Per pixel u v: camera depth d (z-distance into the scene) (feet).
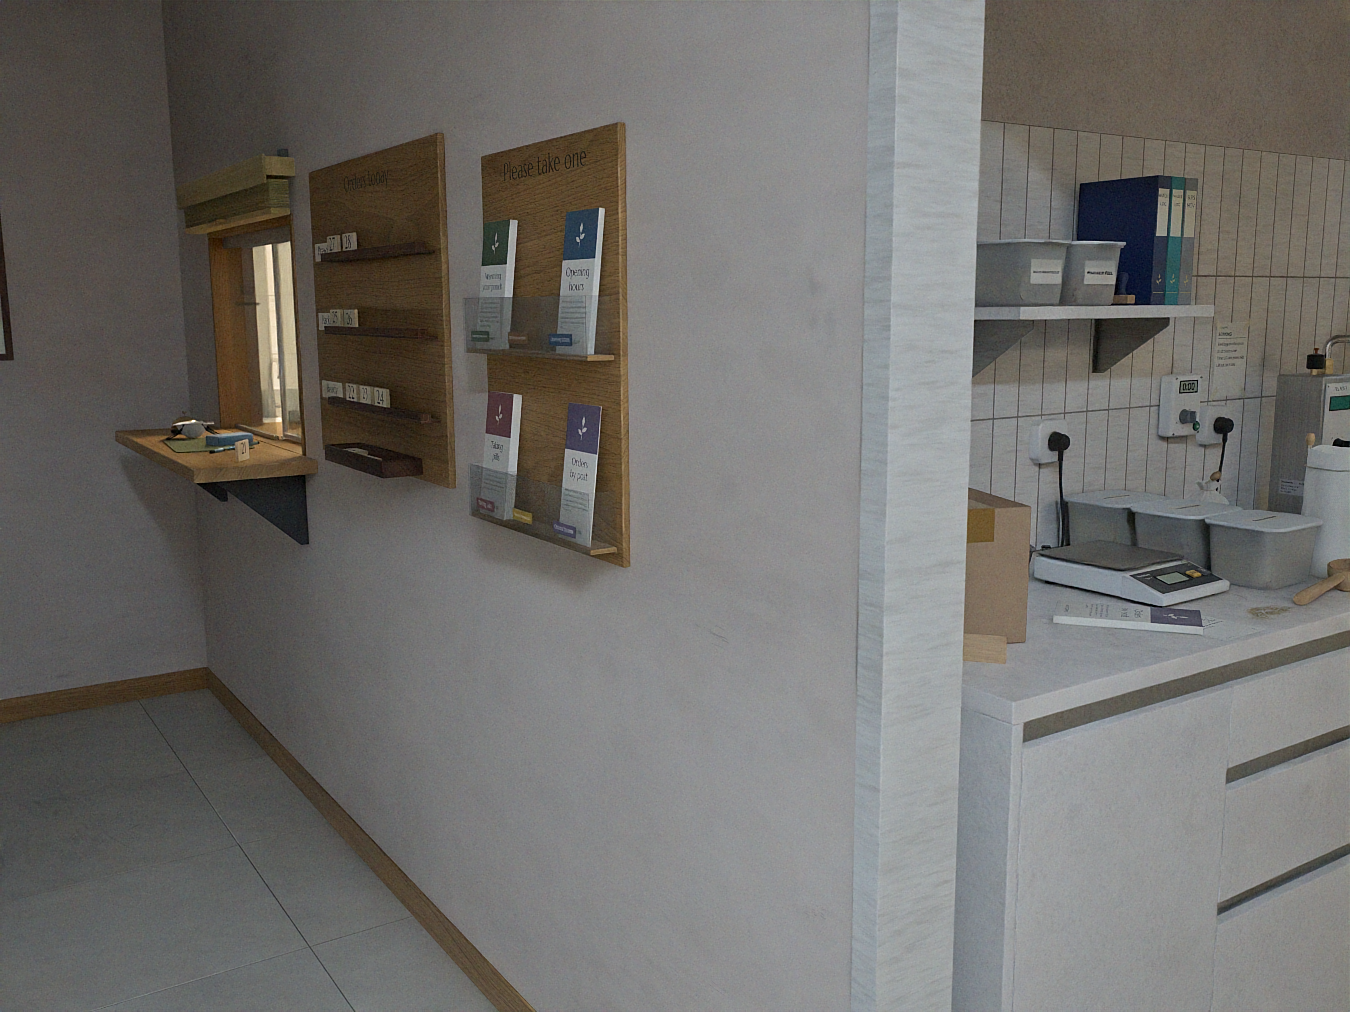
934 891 4.736
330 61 8.841
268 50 10.086
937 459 4.439
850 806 4.671
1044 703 4.983
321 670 10.454
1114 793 5.331
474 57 6.834
